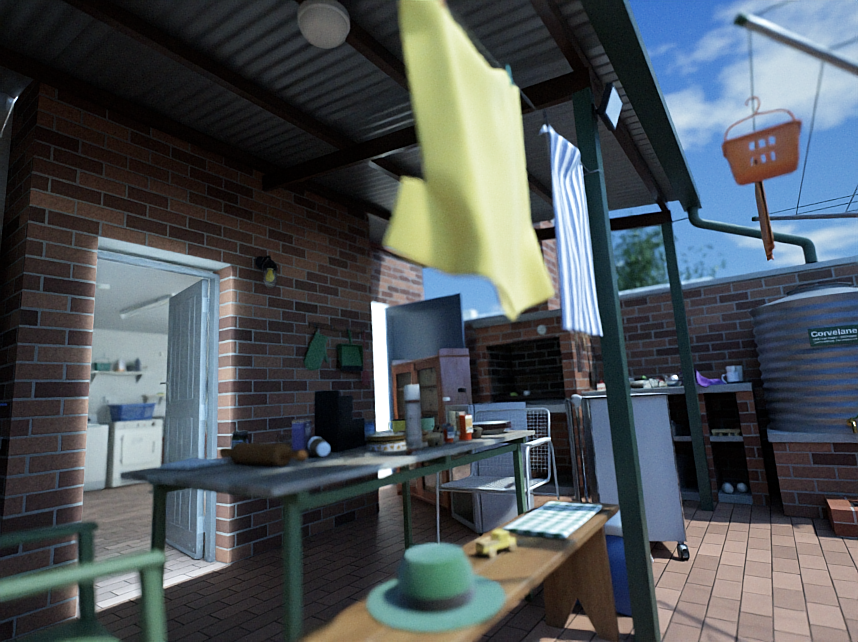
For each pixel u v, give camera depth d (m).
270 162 3.405
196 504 2.977
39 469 2.168
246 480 1.199
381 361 5.529
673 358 4.418
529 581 1.198
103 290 4.600
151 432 6.456
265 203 3.416
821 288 3.352
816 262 3.859
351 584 2.408
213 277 3.151
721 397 4.165
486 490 2.560
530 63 2.176
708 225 3.618
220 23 2.006
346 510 3.637
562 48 1.942
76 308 2.374
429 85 1.028
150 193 2.754
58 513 2.203
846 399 3.030
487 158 1.162
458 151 0.978
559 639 1.763
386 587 1.188
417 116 1.016
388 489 4.921
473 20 1.920
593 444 2.670
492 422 2.337
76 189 2.447
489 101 1.184
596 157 1.966
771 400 3.466
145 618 0.902
